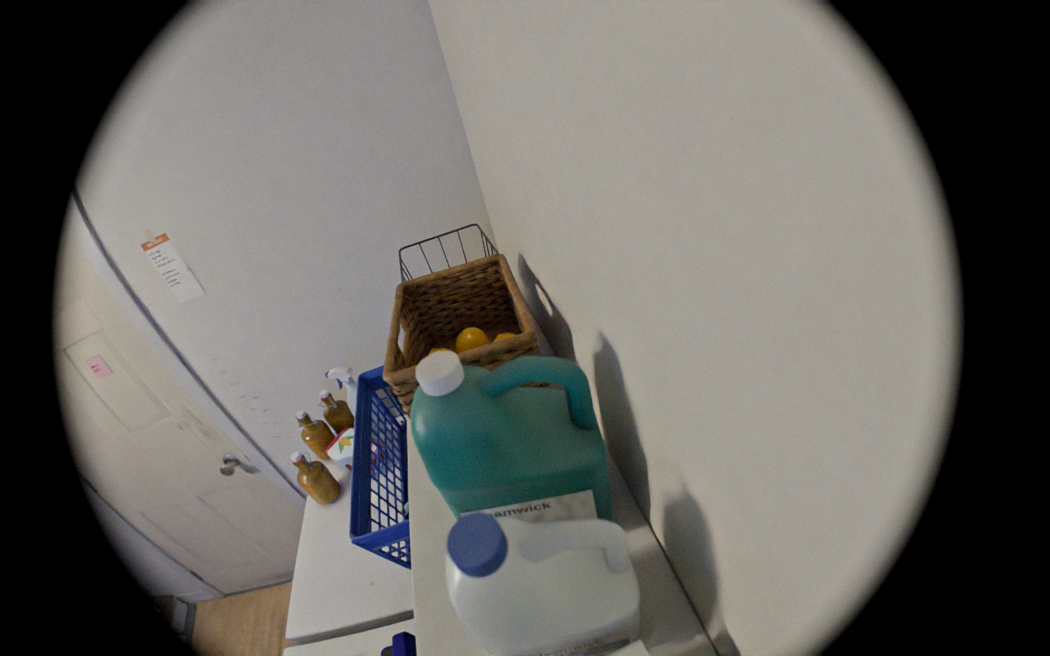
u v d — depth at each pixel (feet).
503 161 2.055
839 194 0.342
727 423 0.698
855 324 0.370
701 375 0.743
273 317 3.840
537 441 1.267
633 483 1.566
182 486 4.702
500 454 1.191
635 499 1.619
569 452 1.253
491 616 0.872
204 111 2.806
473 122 2.667
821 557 0.511
